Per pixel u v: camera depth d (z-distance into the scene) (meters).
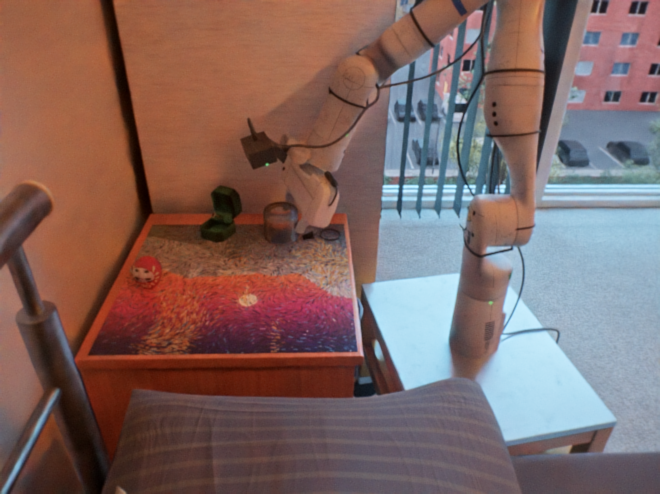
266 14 0.957
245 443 0.545
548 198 2.314
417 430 0.575
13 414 0.670
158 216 1.113
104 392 0.801
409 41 0.848
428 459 0.538
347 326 0.826
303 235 1.045
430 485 0.507
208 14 0.953
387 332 1.086
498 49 0.842
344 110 0.905
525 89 0.817
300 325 0.827
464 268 0.952
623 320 1.683
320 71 1.015
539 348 1.053
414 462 0.530
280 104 1.047
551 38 1.837
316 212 0.930
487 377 0.985
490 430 0.612
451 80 1.964
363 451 0.535
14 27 0.677
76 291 0.854
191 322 0.828
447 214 2.259
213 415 0.592
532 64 0.816
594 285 1.841
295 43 0.986
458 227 2.167
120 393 0.803
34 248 0.725
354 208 1.178
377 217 1.193
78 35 0.866
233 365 0.774
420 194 2.160
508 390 0.958
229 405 0.621
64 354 0.542
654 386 1.447
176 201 1.152
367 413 0.605
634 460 0.650
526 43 0.825
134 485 0.521
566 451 1.015
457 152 0.942
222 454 0.531
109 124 0.999
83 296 0.881
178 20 0.957
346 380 0.806
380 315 1.132
